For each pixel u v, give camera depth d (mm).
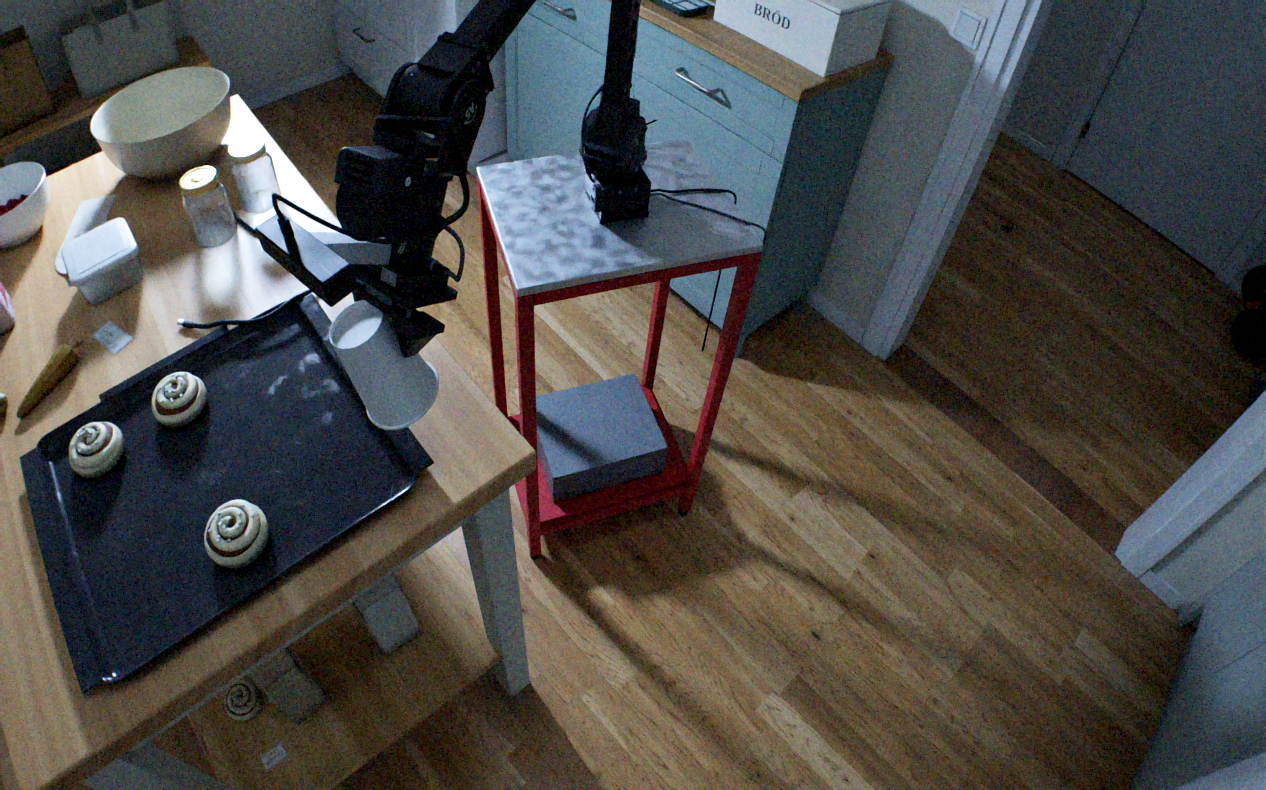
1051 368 2296
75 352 813
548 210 1167
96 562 652
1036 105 3262
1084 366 2324
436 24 2234
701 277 2066
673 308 2286
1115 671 1570
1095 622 1663
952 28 1534
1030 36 1423
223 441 777
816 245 2077
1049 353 2347
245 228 1035
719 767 1392
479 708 1427
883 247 2028
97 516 687
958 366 2250
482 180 1208
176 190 1089
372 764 1317
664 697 1485
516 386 2016
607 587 1647
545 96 2241
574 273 1070
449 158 594
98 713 555
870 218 2017
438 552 1382
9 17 1917
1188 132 2707
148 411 789
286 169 1146
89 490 706
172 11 2386
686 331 2224
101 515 689
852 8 1427
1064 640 1626
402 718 1159
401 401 693
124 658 593
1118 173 3075
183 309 911
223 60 2677
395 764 1324
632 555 1709
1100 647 1615
